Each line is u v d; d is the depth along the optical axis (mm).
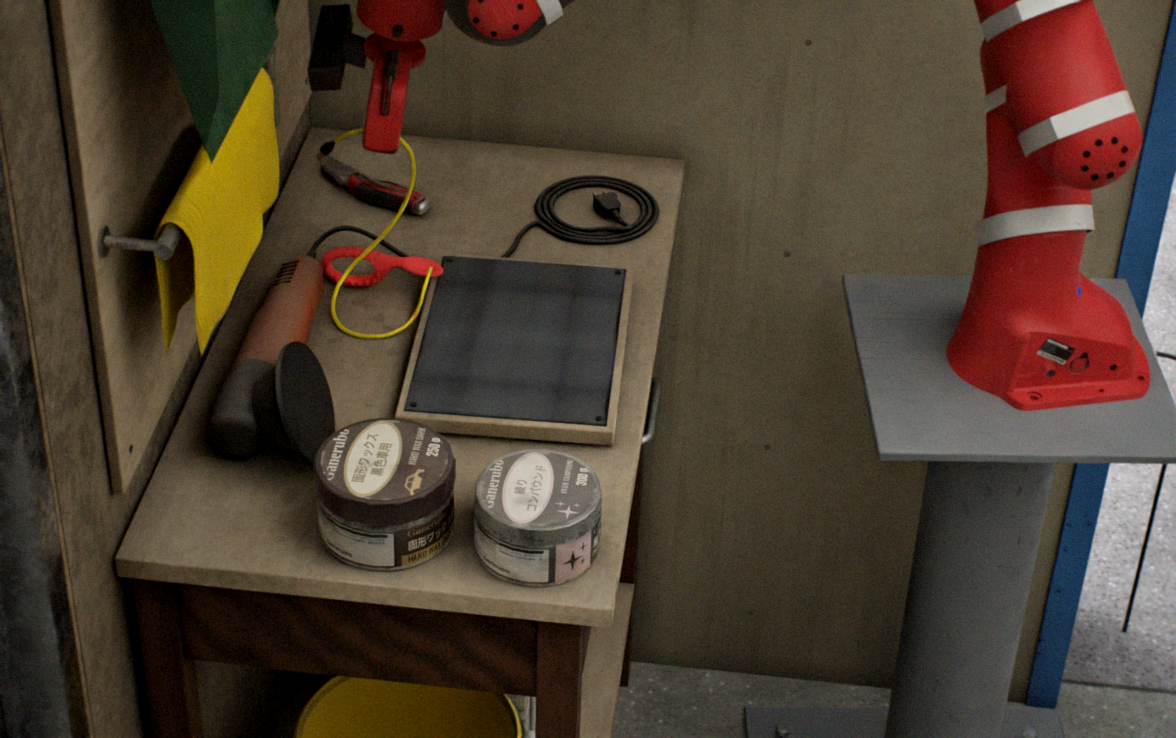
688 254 2654
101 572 1929
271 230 2410
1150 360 2371
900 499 2841
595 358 2185
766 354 2729
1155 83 2442
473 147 2576
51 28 1655
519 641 1977
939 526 2451
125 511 1987
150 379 1979
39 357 1707
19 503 1729
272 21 1966
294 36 2430
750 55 2482
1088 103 2053
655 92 2525
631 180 2525
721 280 2670
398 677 2023
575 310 2255
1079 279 2276
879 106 2501
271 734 2728
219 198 1884
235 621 2005
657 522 2915
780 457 2824
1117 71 2090
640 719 2981
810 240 2620
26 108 1625
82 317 1807
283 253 2373
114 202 1820
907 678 2608
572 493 1936
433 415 2101
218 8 1833
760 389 2762
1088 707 3029
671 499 2888
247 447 2041
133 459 1948
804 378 2744
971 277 2497
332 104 2588
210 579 1952
